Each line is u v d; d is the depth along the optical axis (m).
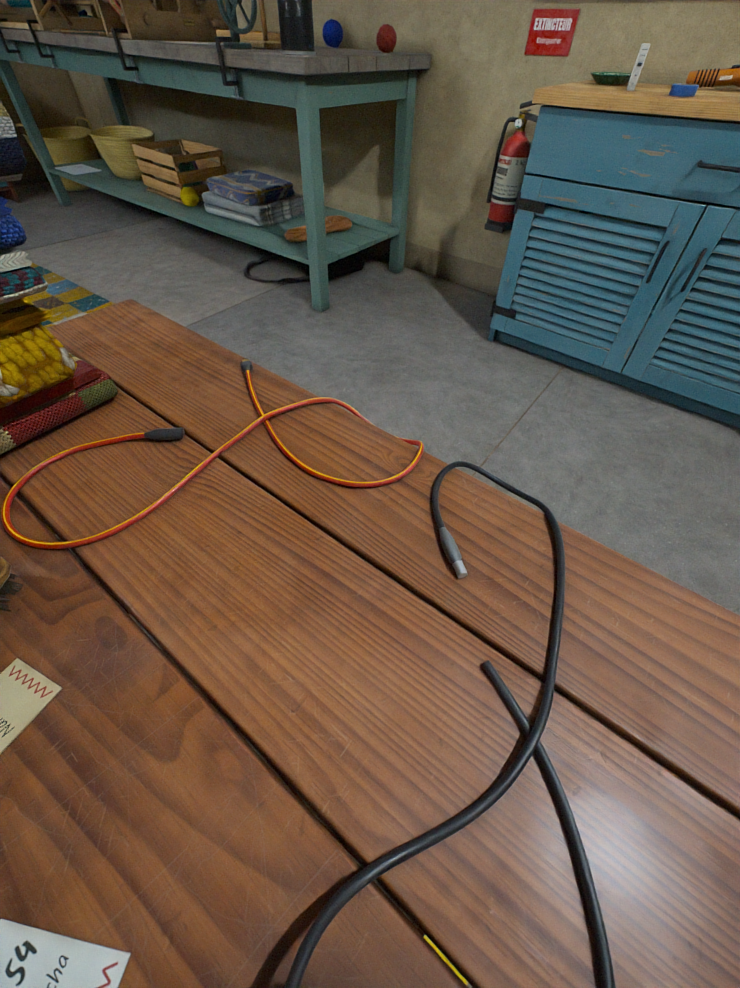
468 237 1.890
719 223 1.065
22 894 0.219
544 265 1.374
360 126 1.908
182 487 0.414
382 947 0.210
